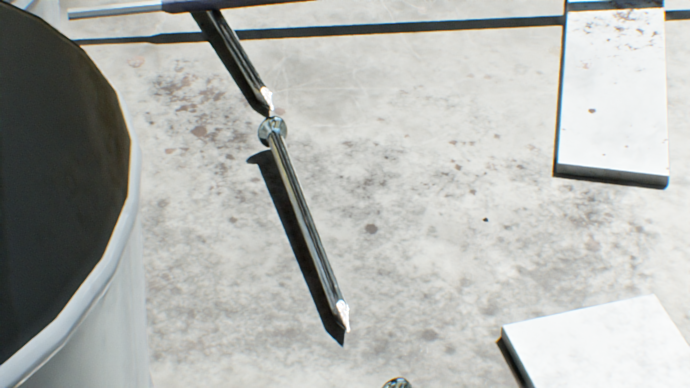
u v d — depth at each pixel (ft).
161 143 1.380
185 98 1.437
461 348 1.177
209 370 1.153
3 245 0.816
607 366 1.149
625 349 1.164
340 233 1.284
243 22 1.546
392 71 1.480
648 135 1.386
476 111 1.429
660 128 1.395
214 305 1.210
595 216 1.309
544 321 1.187
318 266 1.226
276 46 1.512
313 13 1.562
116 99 0.679
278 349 1.172
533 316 1.207
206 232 1.282
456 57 1.502
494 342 1.183
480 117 1.422
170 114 1.416
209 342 1.177
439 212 1.309
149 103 1.429
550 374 1.141
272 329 1.190
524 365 1.148
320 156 1.369
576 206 1.319
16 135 0.774
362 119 1.416
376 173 1.351
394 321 1.200
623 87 1.446
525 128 1.409
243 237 1.278
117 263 0.596
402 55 1.503
